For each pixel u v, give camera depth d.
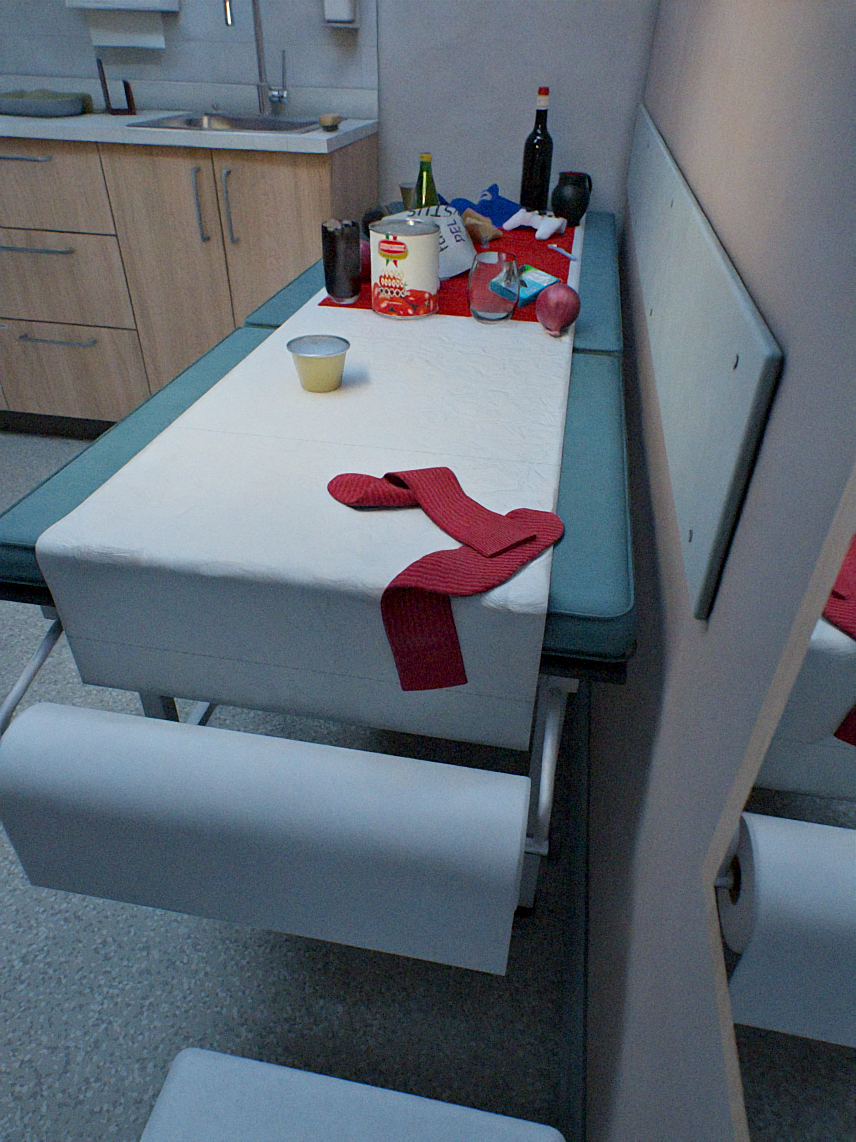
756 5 0.666
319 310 1.358
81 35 2.215
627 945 0.728
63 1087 0.974
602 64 2.031
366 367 1.131
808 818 0.284
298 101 2.198
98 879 0.762
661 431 0.914
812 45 0.473
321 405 1.013
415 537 0.750
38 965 1.097
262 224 1.940
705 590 0.538
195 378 1.087
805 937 0.274
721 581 0.528
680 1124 0.473
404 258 1.263
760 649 0.421
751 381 0.465
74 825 0.713
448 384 1.082
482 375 1.112
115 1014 1.045
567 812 1.324
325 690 0.769
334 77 2.154
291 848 0.673
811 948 0.268
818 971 0.260
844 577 0.277
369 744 1.443
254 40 2.140
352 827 0.662
